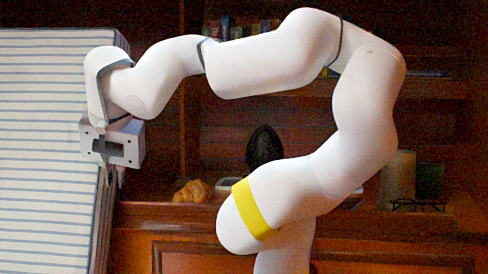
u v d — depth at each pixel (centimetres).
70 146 145.7
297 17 98.8
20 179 145.2
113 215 154.2
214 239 152.8
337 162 100.4
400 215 143.5
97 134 120.5
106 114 112.1
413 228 143.3
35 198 143.7
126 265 157.0
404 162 162.4
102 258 145.2
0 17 223.1
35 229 142.0
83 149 124.0
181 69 112.6
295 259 113.7
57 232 141.2
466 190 189.1
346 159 98.7
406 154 162.1
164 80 108.5
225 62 98.6
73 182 143.6
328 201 104.6
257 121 219.5
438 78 192.0
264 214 102.5
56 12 223.0
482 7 169.6
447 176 211.9
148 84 106.2
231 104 220.1
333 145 101.0
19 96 150.4
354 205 165.0
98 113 114.1
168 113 221.1
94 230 141.8
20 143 147.5
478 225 148.7
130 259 156.7
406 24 217.5
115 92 108.1
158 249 153.1
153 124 221.9
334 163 100.8
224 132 220.0
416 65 217.2
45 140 146.8
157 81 107.3
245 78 97.6
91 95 112.0
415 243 145.4
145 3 222.6
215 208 150.1
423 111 217.4
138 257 156.3
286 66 93.9
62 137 146.4
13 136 148.2
